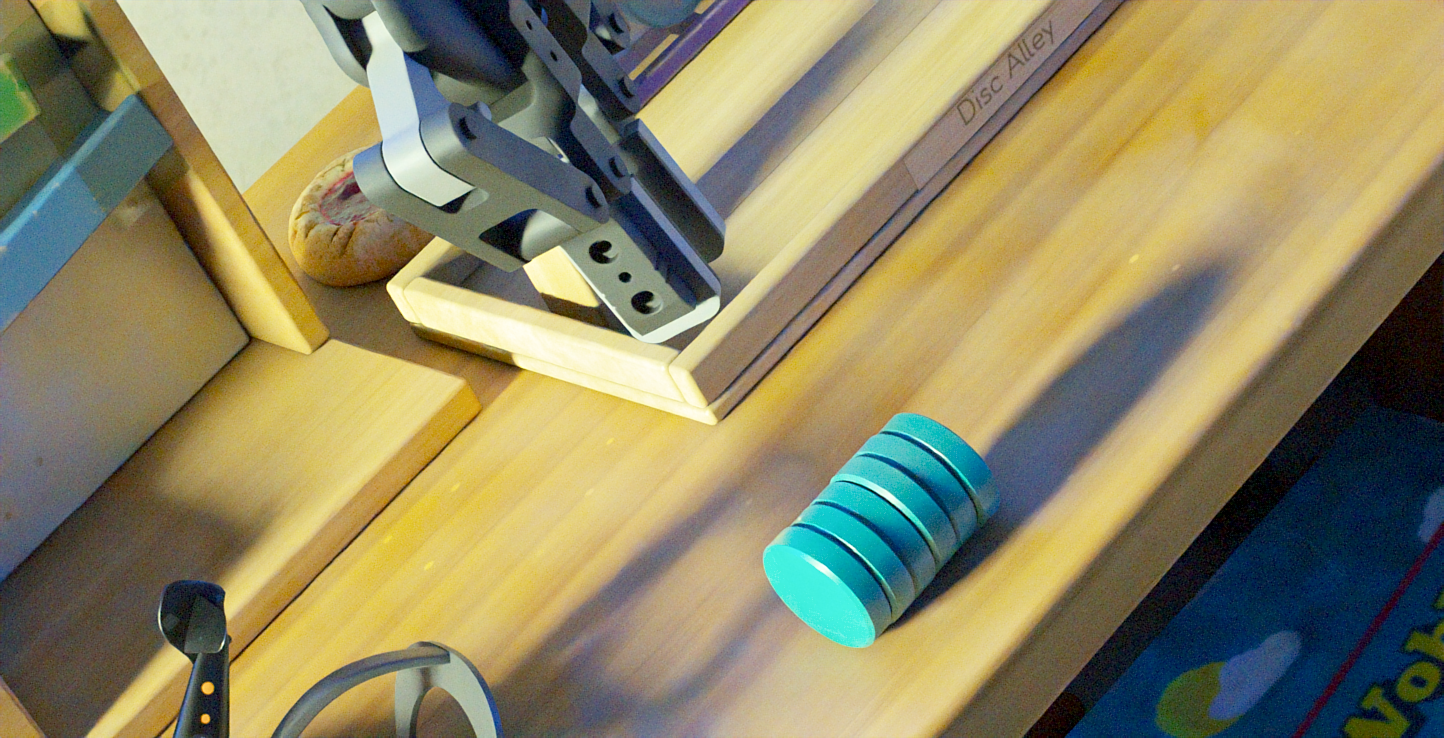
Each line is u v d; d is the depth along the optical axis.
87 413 1.085
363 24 0.796
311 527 1.033
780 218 1.059
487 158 0.787
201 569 1.040
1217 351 0.944
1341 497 1.311
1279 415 0.944
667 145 1.113
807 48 1.120
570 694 0.952
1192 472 0.927
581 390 1.049
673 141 1.113
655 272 0.851
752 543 0.966
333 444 1.058
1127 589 0.919
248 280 1.086
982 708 0.894
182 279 1.097
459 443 1.055
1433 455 1.307
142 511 1.074
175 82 1.215
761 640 0.936
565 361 1.044
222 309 1.108
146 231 1.086
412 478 1.050
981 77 1.048
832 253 1.024
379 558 1.030
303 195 1.161
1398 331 1.397
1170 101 1.033
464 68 0.807
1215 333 0.950
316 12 0.794
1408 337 1.395
